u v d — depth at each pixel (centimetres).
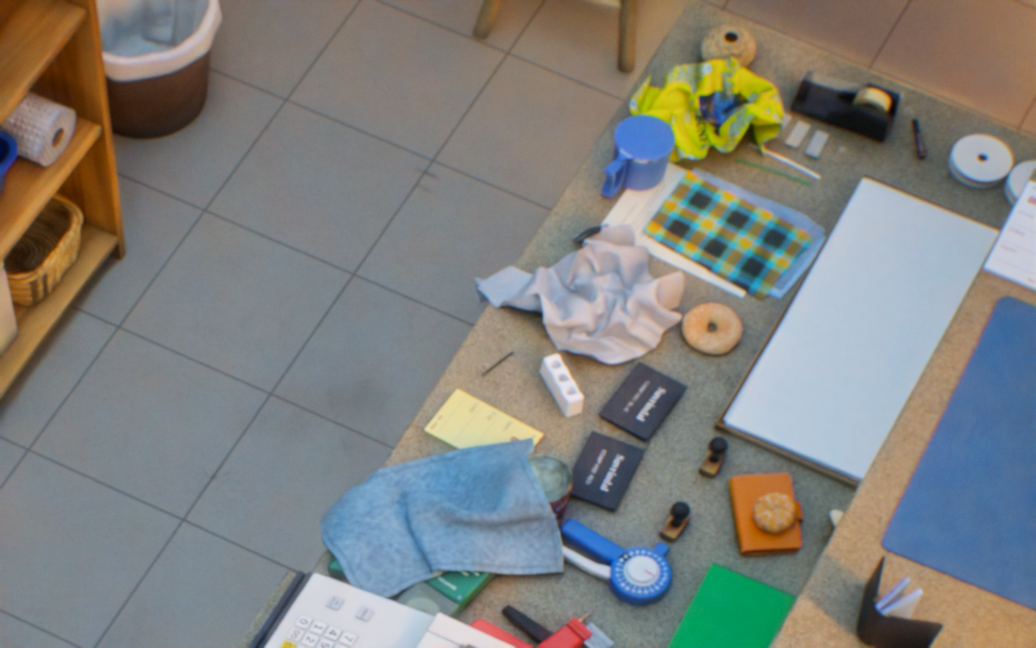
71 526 432.9
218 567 429.8
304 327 450.3
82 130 413.5
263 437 440.7
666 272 368.1
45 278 435.2
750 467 354.4
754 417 355.4
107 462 438.3
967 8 483.1
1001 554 315.2
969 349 328.3
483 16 472.0
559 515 346.1
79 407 442.9
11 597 427.0
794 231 369.2
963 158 374.9
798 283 367.6
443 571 341.5
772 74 383.8
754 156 377.2
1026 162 374.8
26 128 401.8
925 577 314.0
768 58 385.1
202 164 465.2
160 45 473.2
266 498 435.6
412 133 468.7
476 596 345.4
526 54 476.8
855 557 315.1
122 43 471.9
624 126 367.1
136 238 458.1
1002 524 317.0
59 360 446.9
